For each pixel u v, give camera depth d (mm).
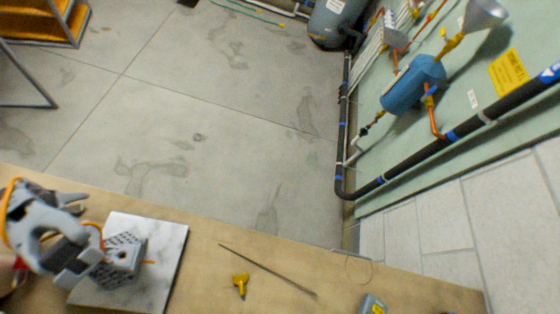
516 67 745
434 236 879
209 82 1951
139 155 1532
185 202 1459
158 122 1674
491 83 815
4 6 1537
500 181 712
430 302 619
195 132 1704
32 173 551
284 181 1681
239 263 560
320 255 612
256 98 1983
